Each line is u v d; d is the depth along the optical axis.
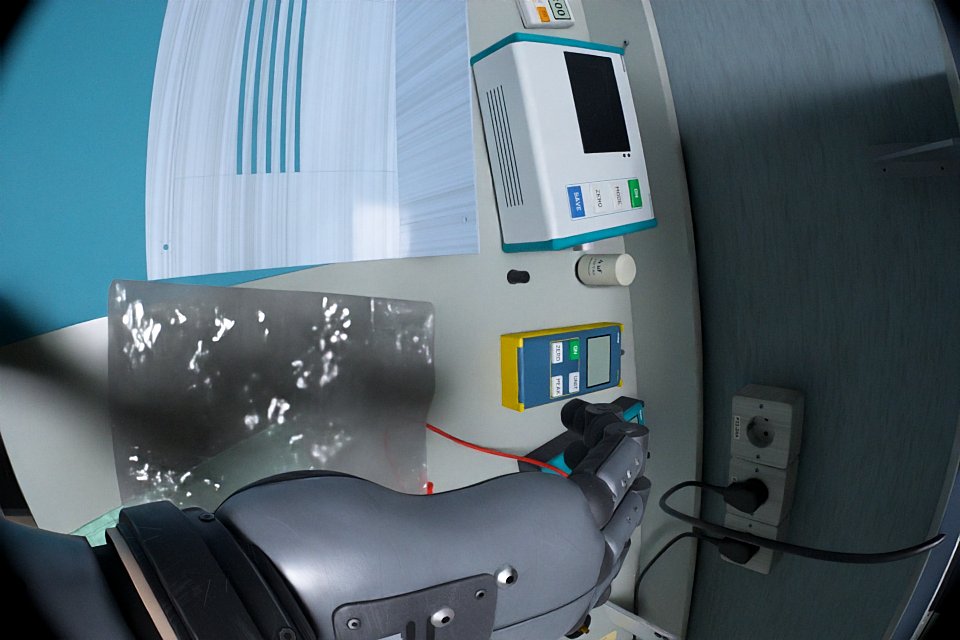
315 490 0.097
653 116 0.552
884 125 0.342
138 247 0.329
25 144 0.252
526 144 0.456
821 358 0.458
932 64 0.271
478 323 0.520
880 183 0.363
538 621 0.116
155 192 0.333
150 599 0.057
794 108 0.424
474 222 0.359
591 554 0.123
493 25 0.512
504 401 0.534
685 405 0.601
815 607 0.465
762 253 0.502
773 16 0.406
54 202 0.278
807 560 0.482
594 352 0.567
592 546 0.124
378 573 0.091
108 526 0.304
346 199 0.430
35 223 0.269
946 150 0.203
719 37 0.471
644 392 0.657
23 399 0.265
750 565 0.520
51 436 0.281
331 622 0.084
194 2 0.326
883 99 0.334
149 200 0.330
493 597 0.104
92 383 0.309
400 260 0.468
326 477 0.103
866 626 0.388
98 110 0.293
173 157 0.339
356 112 0.428
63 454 0.287
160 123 0.328
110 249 0.314
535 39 0.438
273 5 0.370
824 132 0.403
